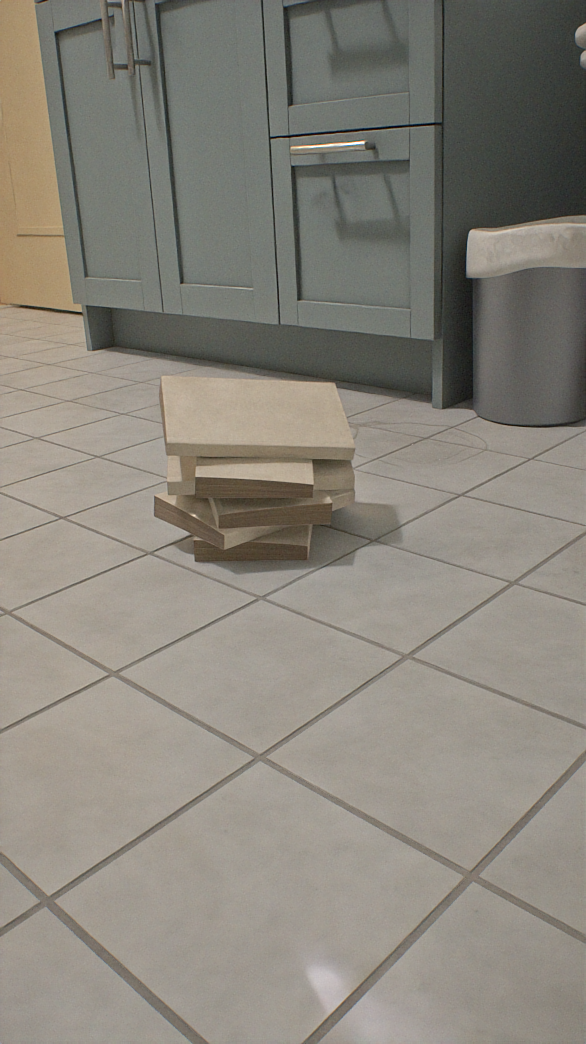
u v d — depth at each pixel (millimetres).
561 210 1384
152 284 1591
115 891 434
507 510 884
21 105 2232
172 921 414
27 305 2608
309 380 1473
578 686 584
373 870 439
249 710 578
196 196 1452
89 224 1681
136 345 1815
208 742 547
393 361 1364
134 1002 373
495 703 571
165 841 466
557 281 1072
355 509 908
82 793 506
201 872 444
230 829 473
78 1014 368
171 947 400
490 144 1198
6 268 2543
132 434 1217
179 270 1531
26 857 459
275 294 1385
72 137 1635
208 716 574
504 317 1113
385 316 1249
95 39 1505
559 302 1083
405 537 833
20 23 2128
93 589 761
